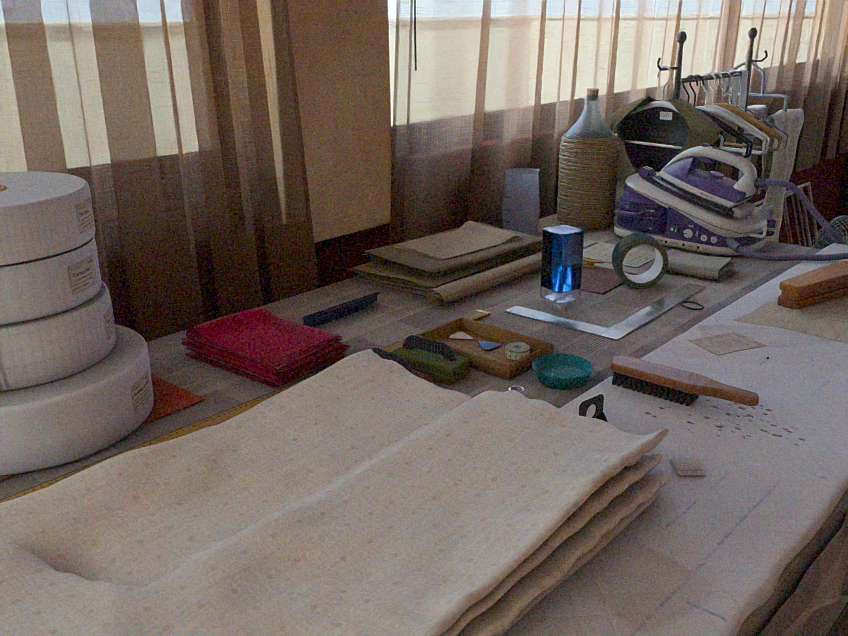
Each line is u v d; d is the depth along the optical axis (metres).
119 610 0.747
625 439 0.997
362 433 1.092
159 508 0.951
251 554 0.823
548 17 2.336
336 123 1.893
